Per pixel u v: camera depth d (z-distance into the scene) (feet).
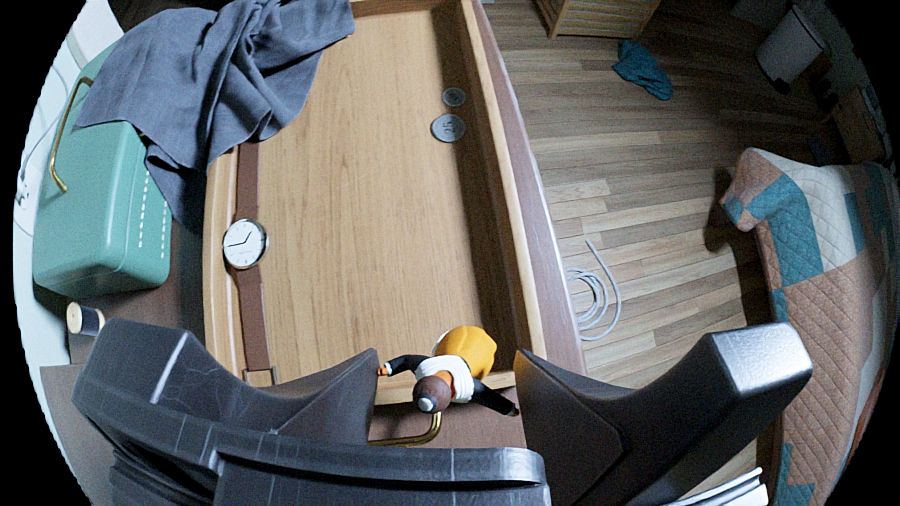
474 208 0.885
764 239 3.255
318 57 0.943
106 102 0.597
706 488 3.325
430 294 0.829
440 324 0.816
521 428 0.792
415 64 0.974
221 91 0.806
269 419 0.191
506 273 0.853
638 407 0.183
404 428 0.773
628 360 3.666
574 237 3.937
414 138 0.916
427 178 0.893
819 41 3.312
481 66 0.895
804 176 2.532
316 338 0.784
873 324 1.998
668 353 3.716
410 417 0.780
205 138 0.808
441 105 0.946
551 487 0.313
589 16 4.180
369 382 0.431
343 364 0.374
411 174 0.892
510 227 0.805
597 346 3.679
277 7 0.890
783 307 3.006
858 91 3.316
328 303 0.805
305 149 0.887
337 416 0.309
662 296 3.867
